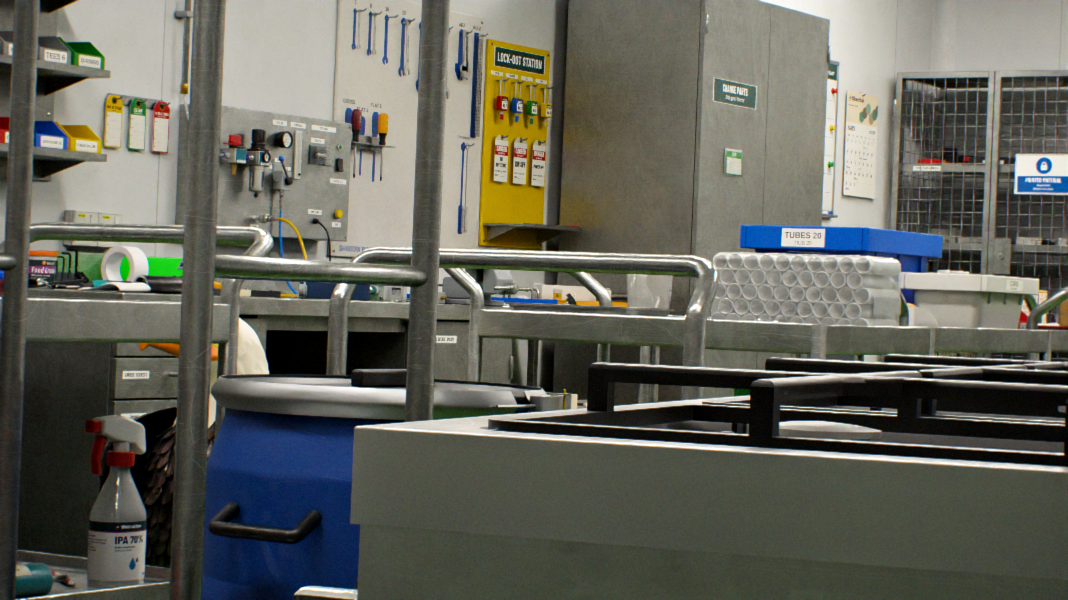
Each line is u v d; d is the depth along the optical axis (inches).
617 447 36.57
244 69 257.10
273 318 222.17
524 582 37.21
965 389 40.88
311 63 266.87
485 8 295.80
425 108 91.53
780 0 363.35
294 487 100.99
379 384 107.24
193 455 80.29
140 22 243.00
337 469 100.61
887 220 399.15
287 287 259.62
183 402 80.36
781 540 35.62
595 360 304.25
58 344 206.69
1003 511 34.44
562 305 168.85
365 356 242.50
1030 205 405.22
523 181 302.30
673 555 36.34
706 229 299.24
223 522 101.36
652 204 300.44
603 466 36.65
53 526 206.50
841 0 381.38
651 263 113.85
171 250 248.15
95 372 204.39
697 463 36.11
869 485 35.15
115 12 239.84
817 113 324.74
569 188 306.86
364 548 38.21
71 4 234.52
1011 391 40.60
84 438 204.87
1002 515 34.44
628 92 302.62
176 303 118.45
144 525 121.67
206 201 80.34
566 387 306.41
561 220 307.38
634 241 301.67
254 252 123.47
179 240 128.02
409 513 37.81
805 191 322.44
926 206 412.31
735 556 35.99
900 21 400.89
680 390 297.74
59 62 223.32
